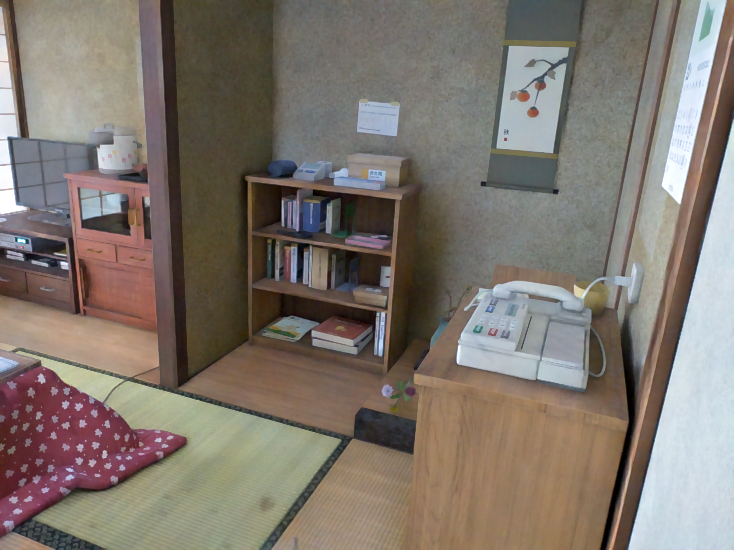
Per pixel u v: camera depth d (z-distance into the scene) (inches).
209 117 99.58
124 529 69.47
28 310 132.06
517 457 43.55
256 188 112.02
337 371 111.54
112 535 68.45
